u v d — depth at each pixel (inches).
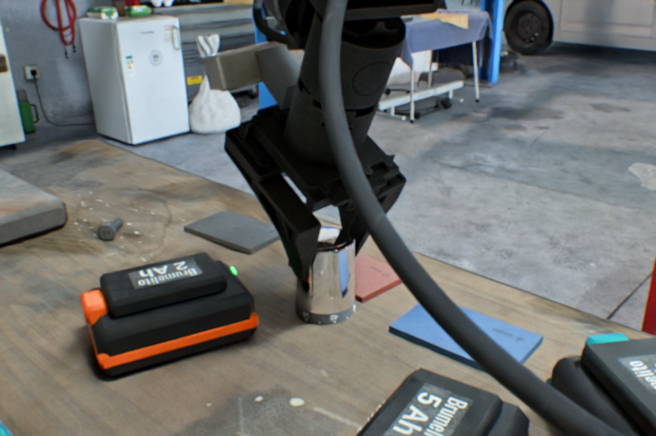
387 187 18.51
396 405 13.15
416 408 13.03
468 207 123.47
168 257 24.78
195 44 192.67
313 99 15.90
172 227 27.51
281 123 18.13
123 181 33.24
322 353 18.67
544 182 135.93
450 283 22.46
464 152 157.06
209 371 17.96
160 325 17.62
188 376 17.76
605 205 123.22
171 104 169.91
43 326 20.30
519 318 20.25
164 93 167.51
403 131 176.33
